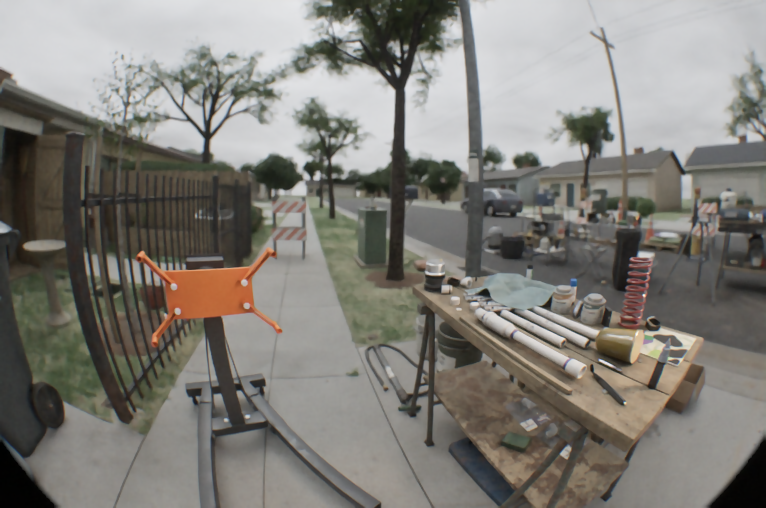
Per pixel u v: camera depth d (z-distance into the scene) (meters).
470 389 1.028
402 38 4.075
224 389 0.820
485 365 1.214
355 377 1.516
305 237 4.769
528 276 1.070
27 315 0.831
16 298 0.876
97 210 1.233
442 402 0.962
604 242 5.317
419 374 1.108
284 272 3.819
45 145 1.784
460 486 0.648
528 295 0.906
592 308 0.648
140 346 1.301
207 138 7.329
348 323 2.333
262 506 0.488
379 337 2.106
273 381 1.379
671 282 2.271
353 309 2.686
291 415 1.099
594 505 0.312
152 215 4.327
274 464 0.738
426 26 3.571
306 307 2.631
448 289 1.054
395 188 3.699
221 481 0.553
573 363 0.432
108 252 3.436
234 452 0.748
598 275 3.211
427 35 3.890
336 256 5.054
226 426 0.788
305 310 2.553
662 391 0.258
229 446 0.776
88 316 0.649
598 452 0.454
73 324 1.169
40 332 0.797
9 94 1.174
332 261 4.700
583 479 0.367
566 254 4.221
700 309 1.378
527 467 0.512
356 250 5.701
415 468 0.781
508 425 0.750
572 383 0.407
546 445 0.588
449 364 1.390
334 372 1.558
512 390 0.970
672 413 0.547
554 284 3.132
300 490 0.618
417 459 0.836
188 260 0.921
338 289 3.263
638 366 0.374
